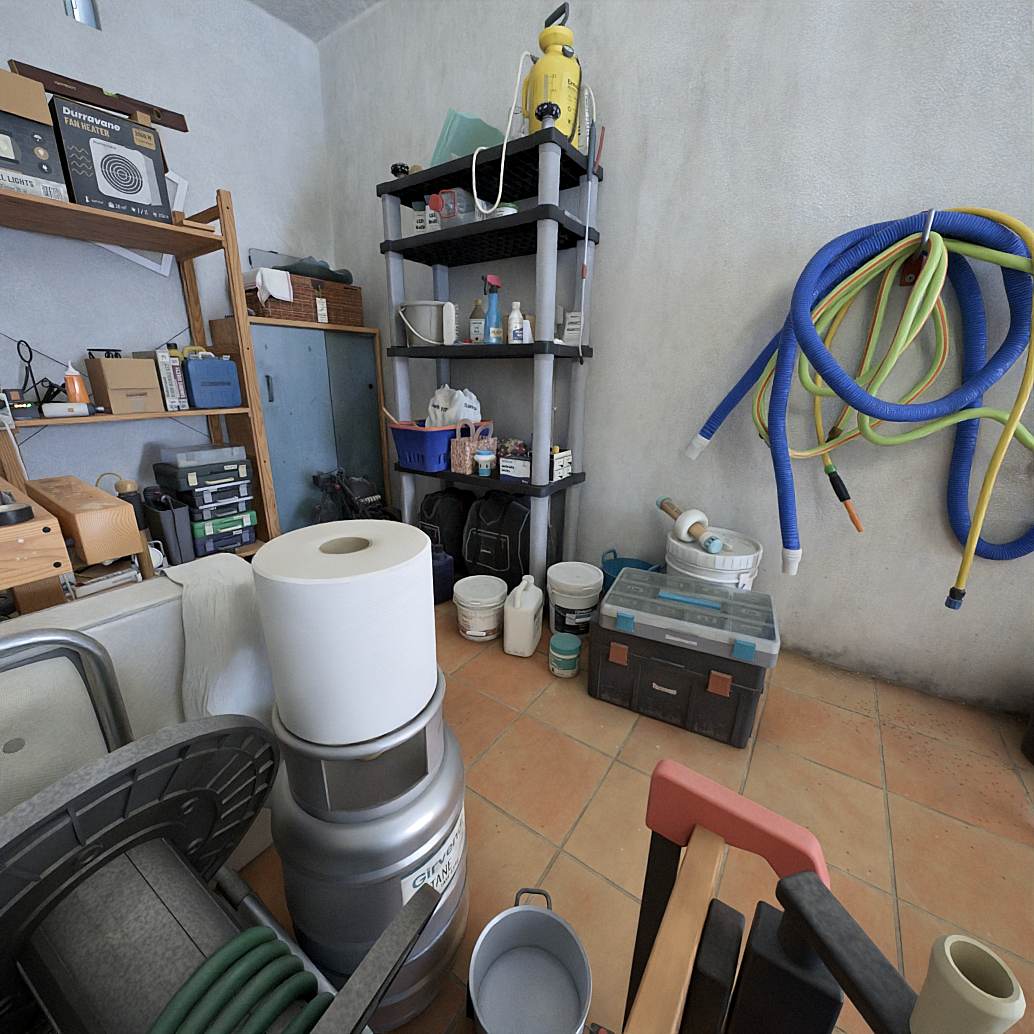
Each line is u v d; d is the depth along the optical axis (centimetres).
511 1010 70.4
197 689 73.6
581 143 174.1
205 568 75.6
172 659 71.6
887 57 128.7
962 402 123.5
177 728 41.9
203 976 35.7
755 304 162.1
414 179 183.3
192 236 182.3
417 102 221.5
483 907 93.4
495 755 131.4
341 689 55.5
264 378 224.5
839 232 144.4
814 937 20.9
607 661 147.1
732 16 146.2
